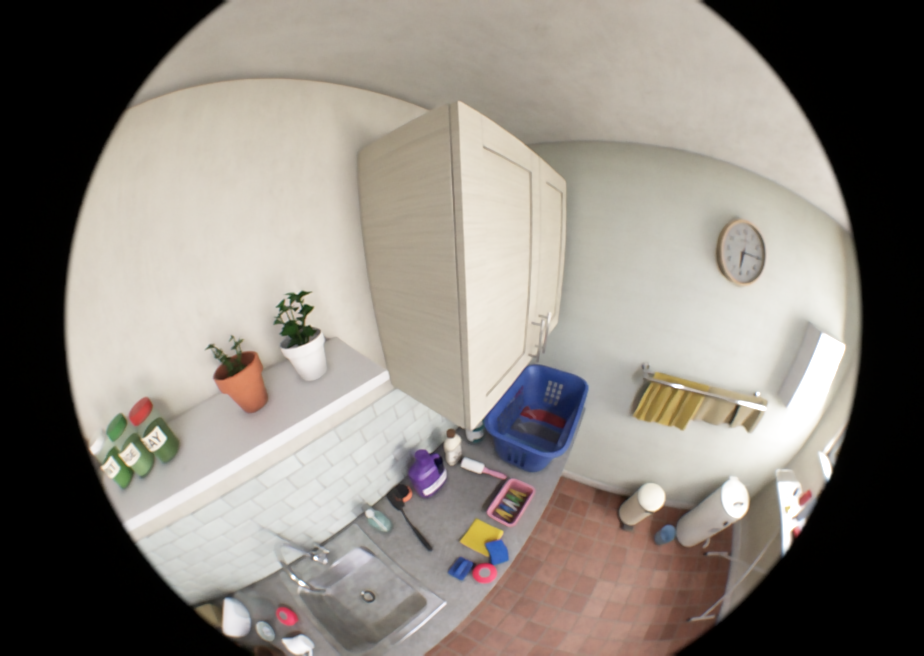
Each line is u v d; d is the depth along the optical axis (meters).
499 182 0.409
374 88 0.361
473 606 0.317
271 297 0.370
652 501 0.823
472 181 0.329
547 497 0.735
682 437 0.825
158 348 0.147
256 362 0.261
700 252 0.592
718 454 0.629
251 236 0.301
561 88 0.367
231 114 0.145
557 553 0.905
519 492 0.762
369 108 0.396
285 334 0.303
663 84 0.179
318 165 0.368
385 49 0.214
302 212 0.380
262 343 0.366
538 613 0.480
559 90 0.380
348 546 0.503
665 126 0.361
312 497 0.476
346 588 0.375
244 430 0.215
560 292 1.032
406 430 0.815
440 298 0.426
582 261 0.986
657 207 0.662
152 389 0.124
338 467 0.563
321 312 0.481
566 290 1.092
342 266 0.501
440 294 0.423
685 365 0.770
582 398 0.955
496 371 0.593
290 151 0.300
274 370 0.373
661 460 0.942
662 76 0.154
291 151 0.302
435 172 0.328
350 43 0.165
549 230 0.737
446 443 0.883
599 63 0.213
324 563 0.394
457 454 0.932
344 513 0.585
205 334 0.248
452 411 0.548
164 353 0.161
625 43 0.115
